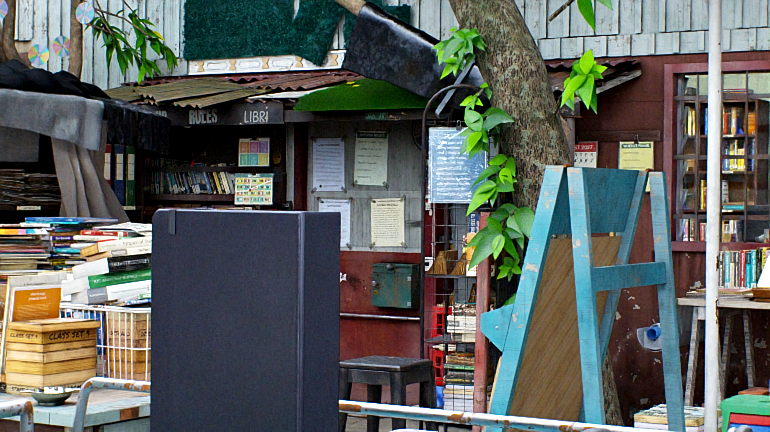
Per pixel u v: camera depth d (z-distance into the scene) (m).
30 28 9.363
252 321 0.808
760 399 5.000
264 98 7.505
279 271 0.791
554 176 3.196
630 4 7.276
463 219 6.798
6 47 8.089
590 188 3.383
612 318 3.649
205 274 0.839
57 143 8.168
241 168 8.202
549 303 3.362
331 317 0.789
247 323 0.811
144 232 6.516
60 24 9.234
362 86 7.335
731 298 6.398
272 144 8.245
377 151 8.187
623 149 7.294
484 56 6.171
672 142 7.178
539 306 3.320
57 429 4.051
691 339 6.457
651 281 3.480
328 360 0.788
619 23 7.307
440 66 6.711
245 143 8.180
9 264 6.459
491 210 6.758
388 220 8.152
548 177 3.204
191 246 0.849
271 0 8.344
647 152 7.228
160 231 0.872
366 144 8.224
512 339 3.251
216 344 0.832
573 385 3.608
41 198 7.543
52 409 4.069
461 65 6.229
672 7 7.164
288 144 8.351
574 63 5.962
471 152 6.161
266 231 0.799
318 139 8.391
